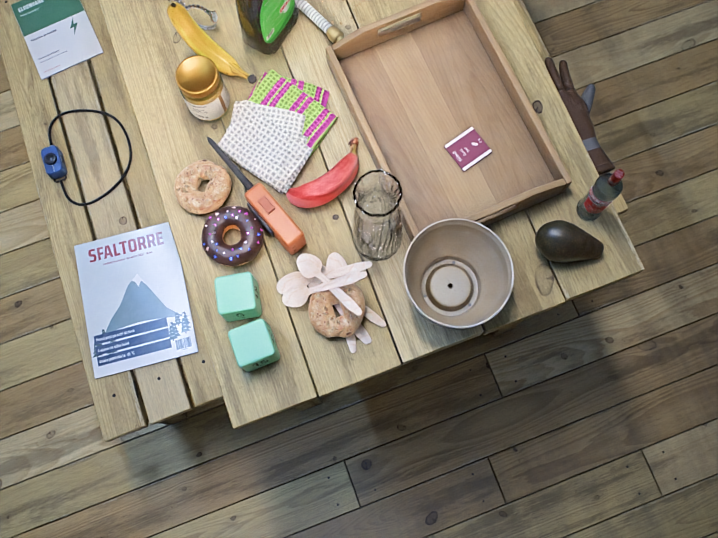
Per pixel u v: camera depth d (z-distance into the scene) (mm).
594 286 1119
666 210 1935
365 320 1113
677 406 1802
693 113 2006
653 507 1743
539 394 1817
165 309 1426
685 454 1773
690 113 2006
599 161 1466
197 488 1775
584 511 1744
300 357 1100
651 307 1868
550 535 1731
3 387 1849
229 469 1785
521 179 1157
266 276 1134
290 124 1171
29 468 1796
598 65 2050
